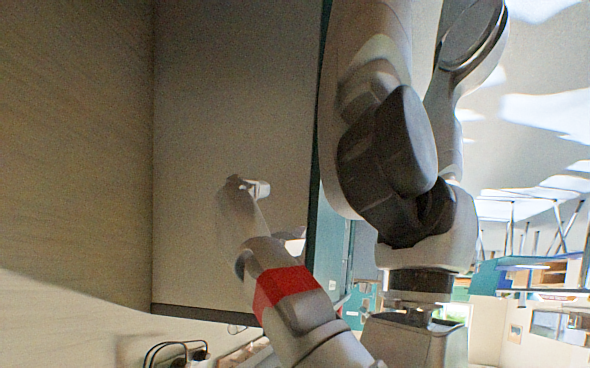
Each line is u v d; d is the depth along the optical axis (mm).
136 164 369
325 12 317
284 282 135
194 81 366
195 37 360
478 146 918
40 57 254
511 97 683
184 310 397
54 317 285
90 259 317
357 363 108
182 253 394
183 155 380
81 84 291
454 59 299
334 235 555
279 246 167
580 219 1632
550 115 738
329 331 116
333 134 185
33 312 266
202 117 368
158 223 401
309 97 328
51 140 268
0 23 225
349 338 121
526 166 1031
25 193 252
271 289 131
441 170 314
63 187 283
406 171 148
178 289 402
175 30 367
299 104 332
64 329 296
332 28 198
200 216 381
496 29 275
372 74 168
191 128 373
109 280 344
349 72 172
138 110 364
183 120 376
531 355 3630
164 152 388
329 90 188
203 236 383
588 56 553
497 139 869
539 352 3479
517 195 1328
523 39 528
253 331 845
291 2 324
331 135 182
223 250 203
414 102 149
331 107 183
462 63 298
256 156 352
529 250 2794
